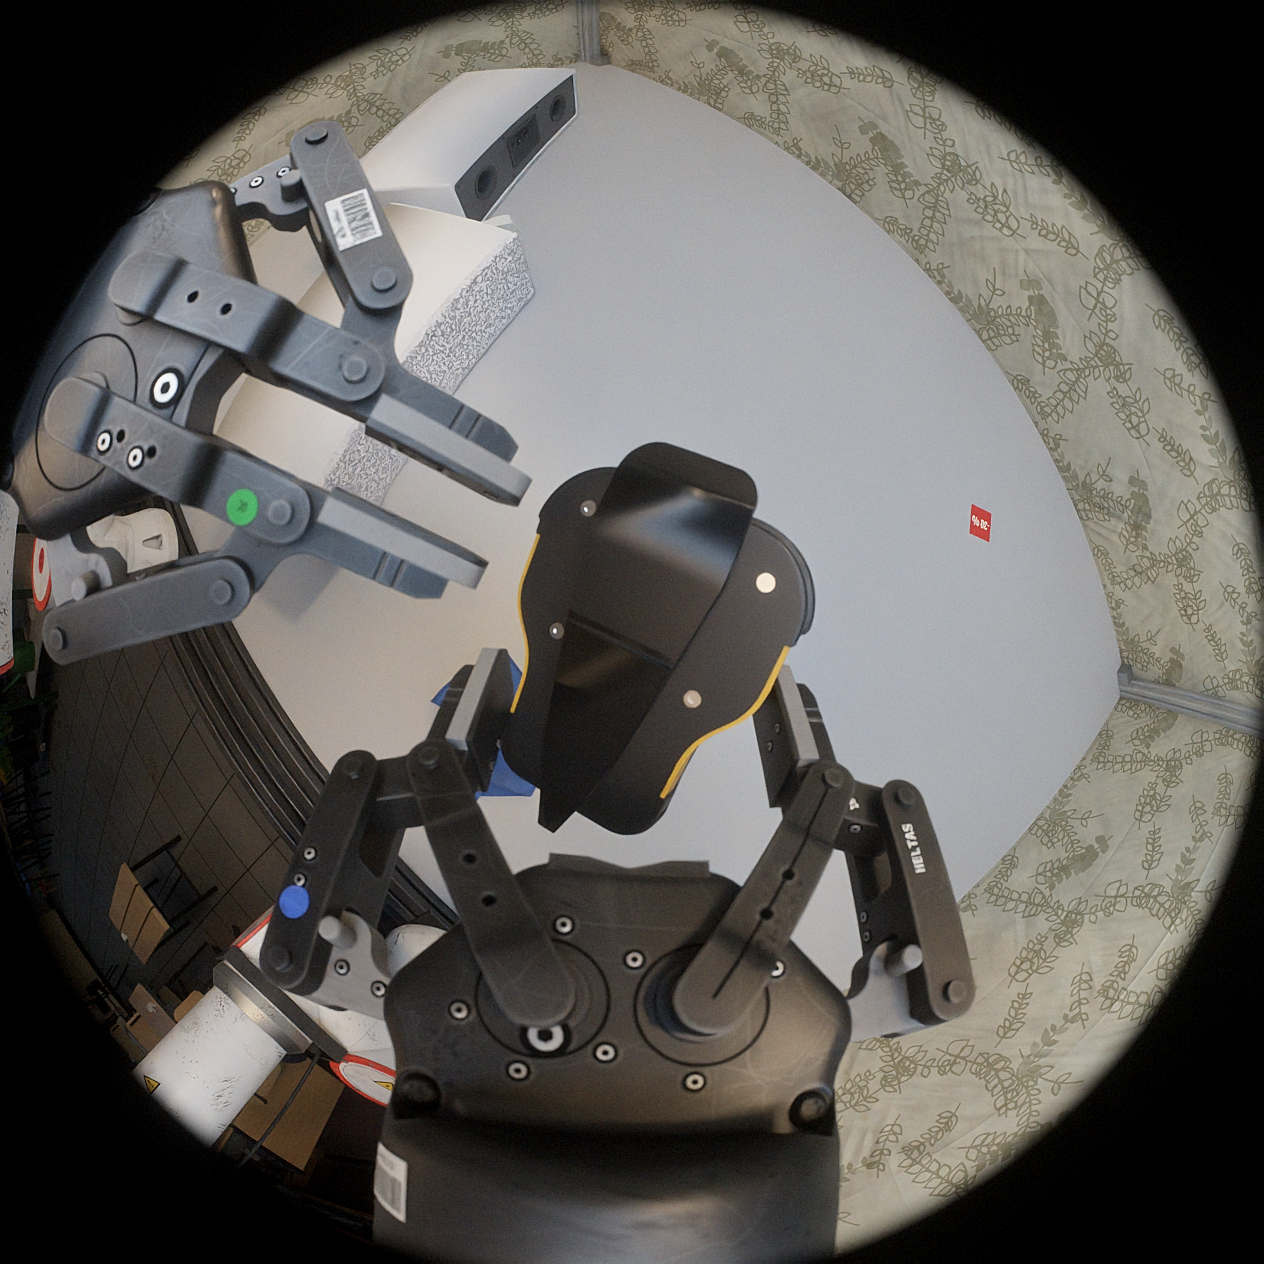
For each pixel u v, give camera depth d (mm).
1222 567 185
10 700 1003
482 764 112
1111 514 379
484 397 441
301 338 57
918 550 459
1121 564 400
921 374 434
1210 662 247
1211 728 241
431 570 87
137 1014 768
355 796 86
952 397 437
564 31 246
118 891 909
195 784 1308
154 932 923
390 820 98
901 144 240
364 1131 1647
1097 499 394
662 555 103
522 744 134
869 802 95
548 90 277
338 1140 1726
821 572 462
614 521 106
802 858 75
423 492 452
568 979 56
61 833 1407
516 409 443
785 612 106
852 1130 286
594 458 449
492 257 315
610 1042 54
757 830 493
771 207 407
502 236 311
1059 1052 173
